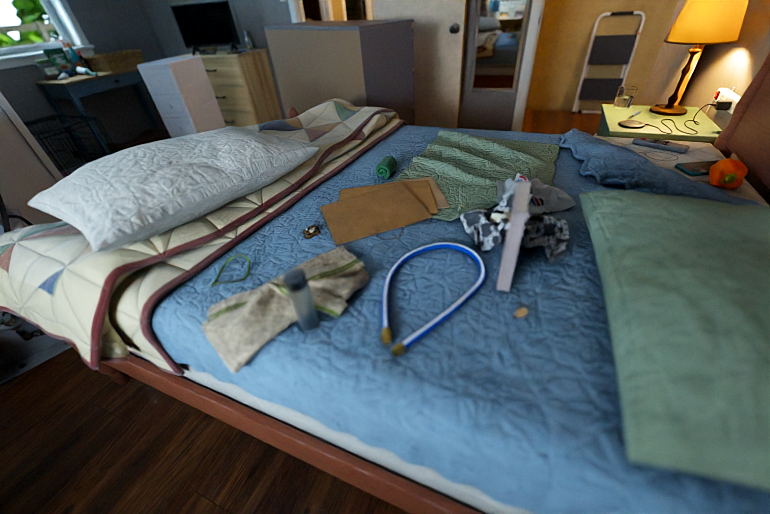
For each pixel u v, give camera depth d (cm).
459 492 61.8
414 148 135.3
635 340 45.5
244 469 100.6
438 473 58.0
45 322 77.3
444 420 49.7
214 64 306.5
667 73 182.4
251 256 84.0
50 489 99.9
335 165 122.3
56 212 80.7
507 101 265.9
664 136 133.2
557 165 113.3
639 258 55.6
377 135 145.9
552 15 317.9
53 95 284.7
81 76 289.7
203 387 86.9
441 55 251.9
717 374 38.5
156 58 365.5
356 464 70.0
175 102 239.8
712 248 52.3
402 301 67.9
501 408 49.2
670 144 116.0
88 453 107.5
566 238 78.8
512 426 47.4
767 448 34.0
